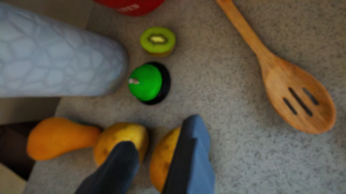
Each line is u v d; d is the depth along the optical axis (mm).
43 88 300
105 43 380
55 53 291
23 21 271
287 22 312
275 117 296
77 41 325
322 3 299
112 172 150
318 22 297
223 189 309
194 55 363
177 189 99
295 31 305
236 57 332
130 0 367
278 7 321
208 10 367
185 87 359
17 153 794
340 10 290
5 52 247
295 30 306
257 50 308
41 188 448
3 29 248
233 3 340
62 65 301
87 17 1088
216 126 327
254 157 299
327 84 280
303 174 275
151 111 378
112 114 412
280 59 294
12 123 845
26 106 952
